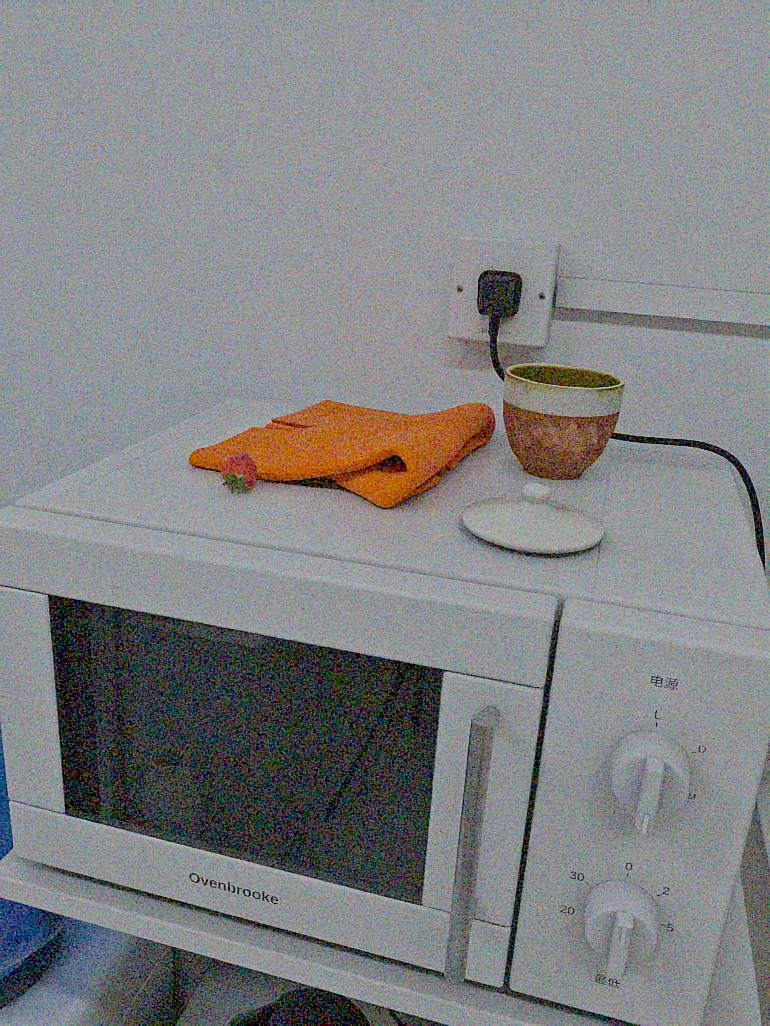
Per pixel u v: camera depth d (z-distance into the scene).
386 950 0.556
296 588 0.489
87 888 0.618
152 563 0.510
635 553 0.538
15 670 0.565
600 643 0.451
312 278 0.826
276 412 0.808
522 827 0.500
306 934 0.570
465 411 0.701
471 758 0.443
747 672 0.435
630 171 0.726
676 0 0.680
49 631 0.548
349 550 0.516
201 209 0.834
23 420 0.963
